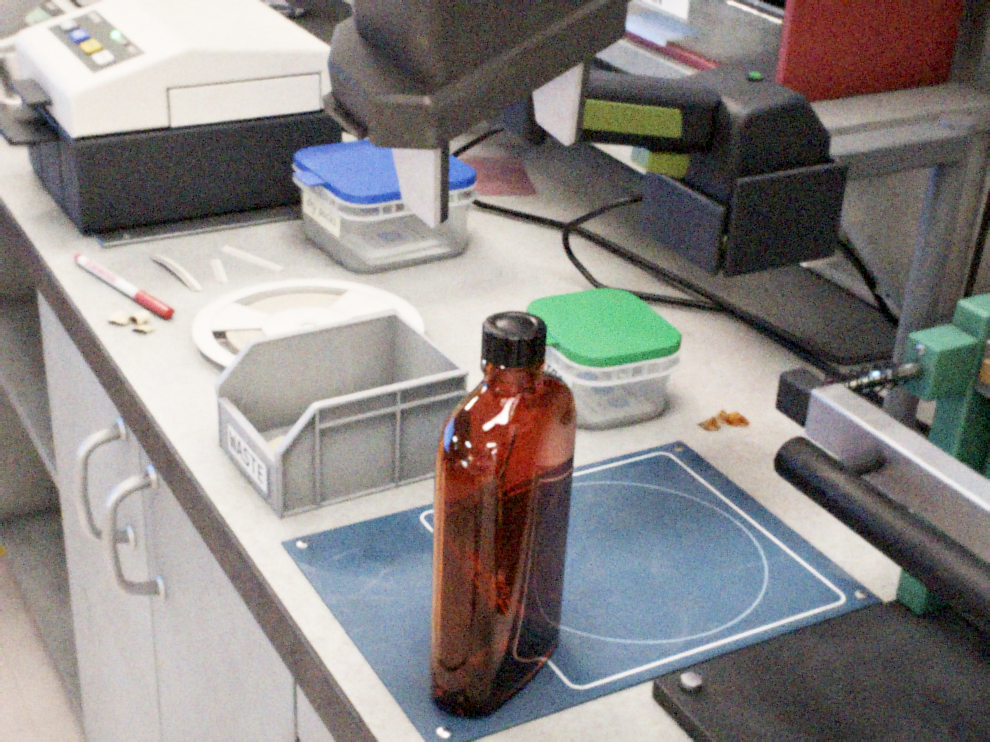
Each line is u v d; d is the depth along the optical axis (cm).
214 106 132.7
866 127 100.1
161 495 119.1
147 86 128.9
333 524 94.3
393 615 85.9
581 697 80.2
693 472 101.5
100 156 129.6
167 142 132.1
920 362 77.7
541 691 80.6
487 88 52.3
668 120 76.7
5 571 238.4
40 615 211.2
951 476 65.9
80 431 142.7
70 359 140.1
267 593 87.9
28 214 136.9
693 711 78.2
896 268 108.4
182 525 115.0
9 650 221.1
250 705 107.7
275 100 135.3
